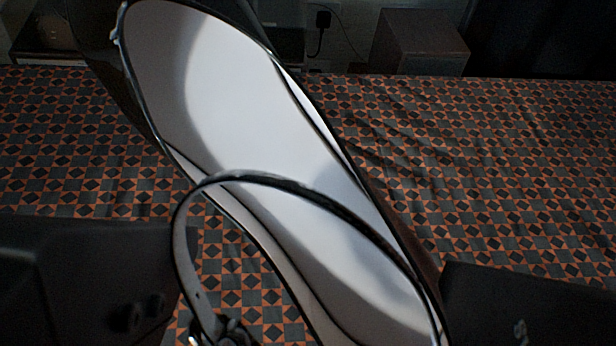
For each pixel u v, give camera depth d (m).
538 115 0.597
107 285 0.082
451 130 0.560
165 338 0.362
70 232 0.066
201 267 0.405
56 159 0.467
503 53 0.995
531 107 0.606
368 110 0.568
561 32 0.966
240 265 0.410
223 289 0.394
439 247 0.445
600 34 0.977
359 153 0.518
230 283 0.398
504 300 0.106
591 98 0.634
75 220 0.088
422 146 0.536
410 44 0.880
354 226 0.119
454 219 0.470
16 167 0.455
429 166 0.516
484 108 0.595
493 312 0.110
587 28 0.963
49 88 0.534
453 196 0.490
